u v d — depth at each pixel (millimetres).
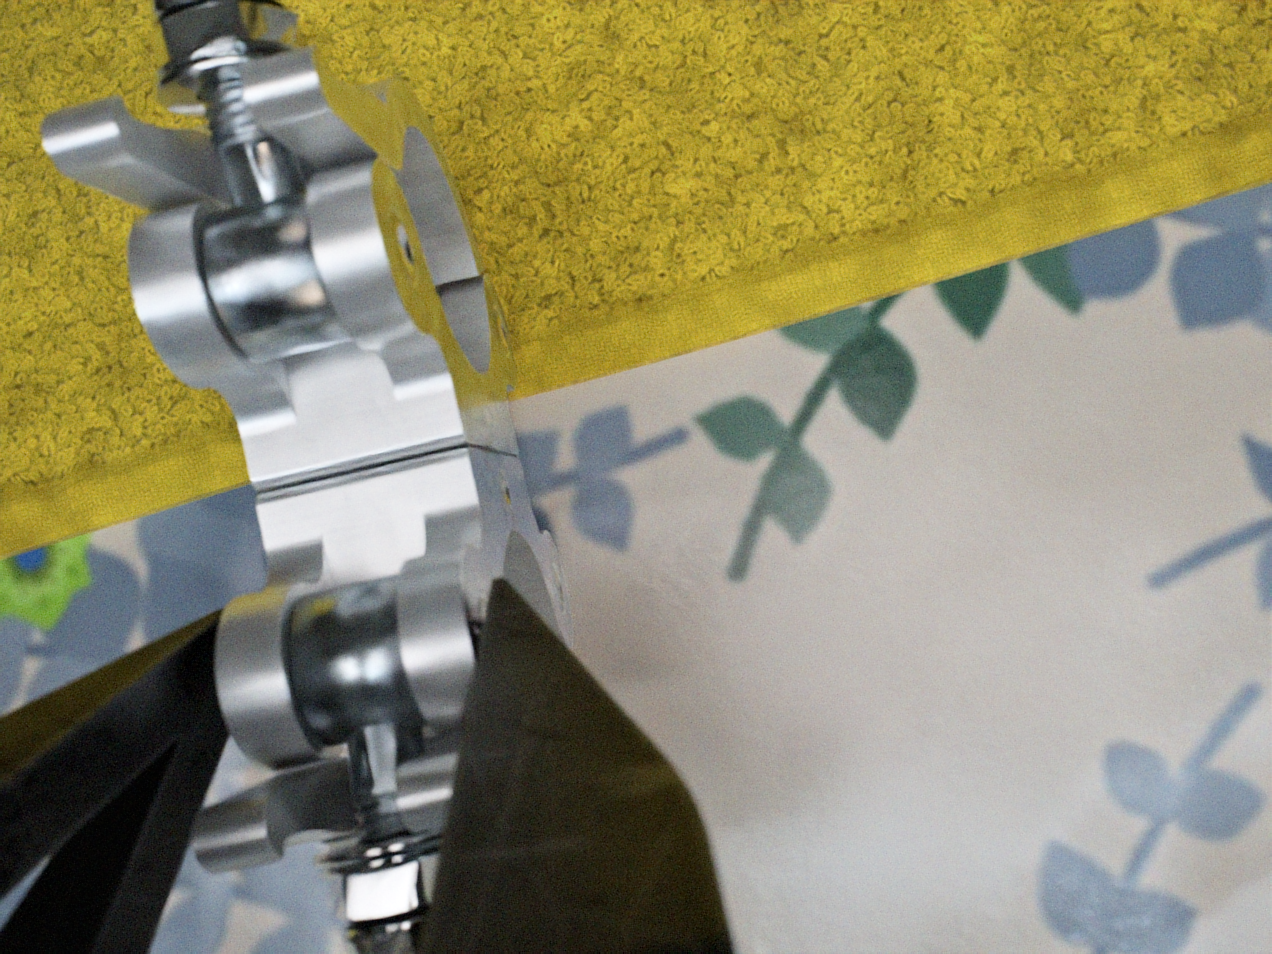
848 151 213
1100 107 210
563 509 214
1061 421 209
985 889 201
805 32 216
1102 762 202
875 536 209
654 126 216
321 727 128
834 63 215
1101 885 200
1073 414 209
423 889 120
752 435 213
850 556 209
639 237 214
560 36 220
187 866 212
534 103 219
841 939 202
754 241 212
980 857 202
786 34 216
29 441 219
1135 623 204
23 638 219
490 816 80
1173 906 198
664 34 218
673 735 208
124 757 112
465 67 220
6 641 219
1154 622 204
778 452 212
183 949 211
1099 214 208
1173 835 200
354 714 127
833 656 207
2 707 218
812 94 215
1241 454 206
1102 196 208
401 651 125
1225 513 205
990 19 214
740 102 215
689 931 64
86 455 218
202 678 128
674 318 212
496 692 100
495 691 101
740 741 207
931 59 214
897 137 212
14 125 226
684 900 67
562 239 215
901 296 213
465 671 123
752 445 212
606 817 77
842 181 212
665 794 79
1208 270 209
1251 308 208
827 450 211
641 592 211
